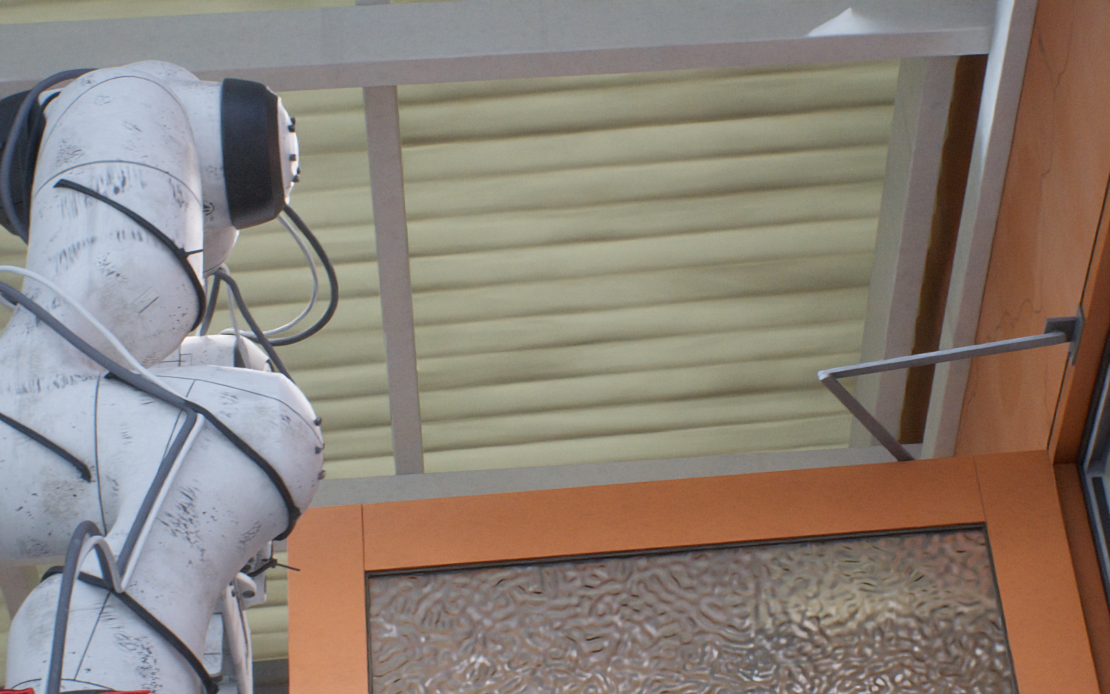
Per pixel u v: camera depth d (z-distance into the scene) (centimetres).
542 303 395.9
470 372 407.2
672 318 402.9
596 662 307.2
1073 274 306.5
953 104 371.0
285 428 167.6
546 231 383.7
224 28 327.1
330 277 212.7
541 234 383.8
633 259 390.6
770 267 397.1
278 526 169.2
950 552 314.2
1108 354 306.3
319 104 358.0
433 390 408.5
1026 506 316.3
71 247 174.8
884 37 327.3
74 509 166.5
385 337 380.0
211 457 165.5
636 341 405.2
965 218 351.1
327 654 307.7
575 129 366.9
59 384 168.4
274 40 326.0
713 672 306.0
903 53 329.7
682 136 372.4
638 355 408.7
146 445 165.7
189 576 162.8
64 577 142.7
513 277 390.0
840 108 369.7
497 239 383.4
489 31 326.9
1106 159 288.4
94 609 158.6
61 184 178.1
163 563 161.7
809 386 417.8
